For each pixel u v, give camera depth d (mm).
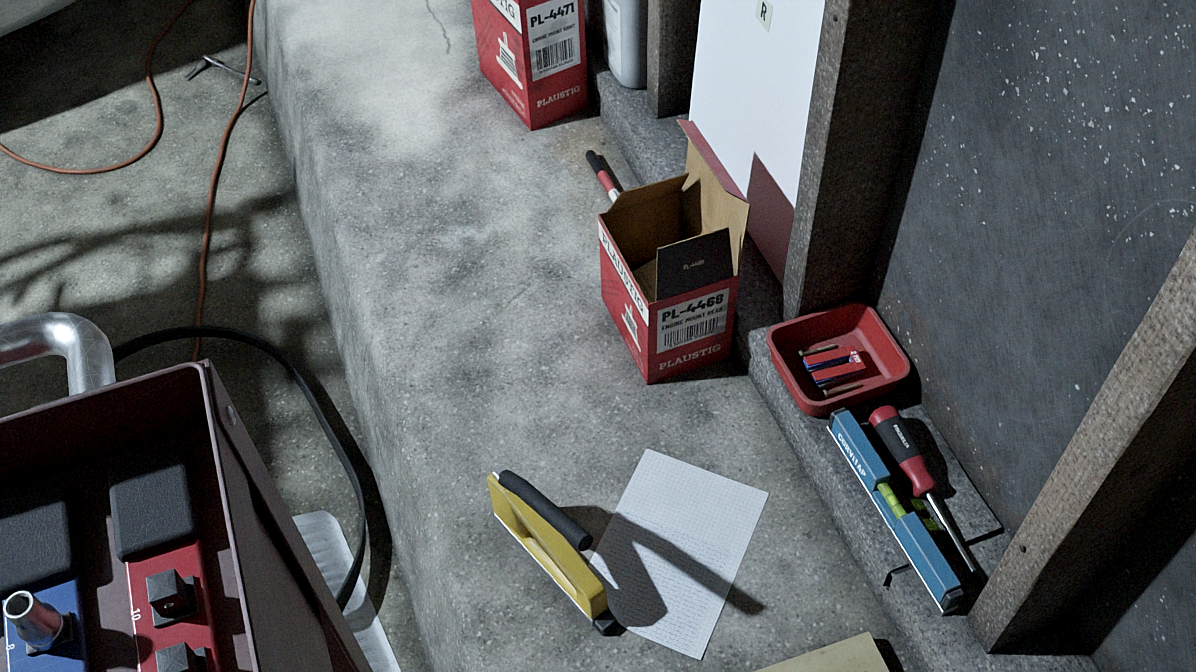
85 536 490
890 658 1079
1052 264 877
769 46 1148
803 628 1102
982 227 959
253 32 2038
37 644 443
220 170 1831
